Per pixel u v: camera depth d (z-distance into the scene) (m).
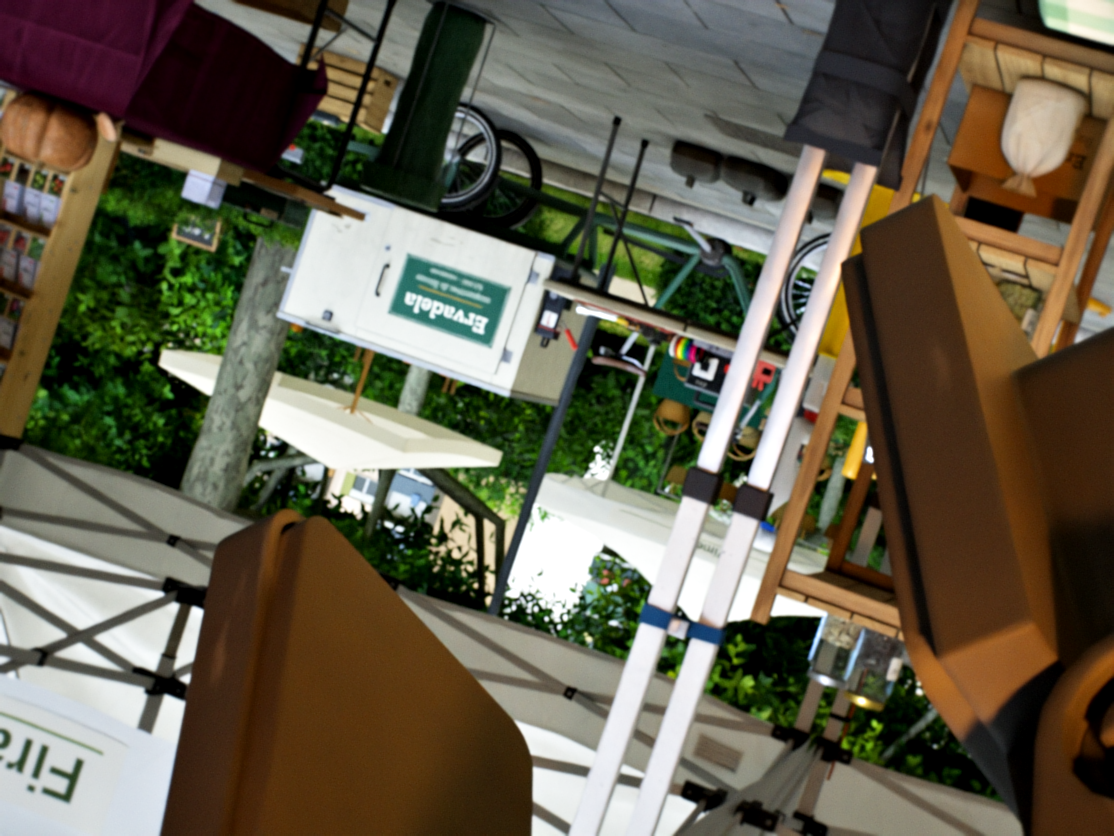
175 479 47.192
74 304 40.098
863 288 0.129
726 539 3.731
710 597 3.733
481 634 6.914
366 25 8.074
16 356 5.187
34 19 4.687
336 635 0.143
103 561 7.327
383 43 8.497
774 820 5.173
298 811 0.129
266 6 6.927
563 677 6.899
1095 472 0.117
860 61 3.556
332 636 0.142
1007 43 3.876
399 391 38.539
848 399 3.919
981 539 0.106
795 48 5.405
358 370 38.789
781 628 45.979
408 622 0.153
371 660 0.146
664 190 10.963
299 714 0.134
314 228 9.928
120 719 6.465
